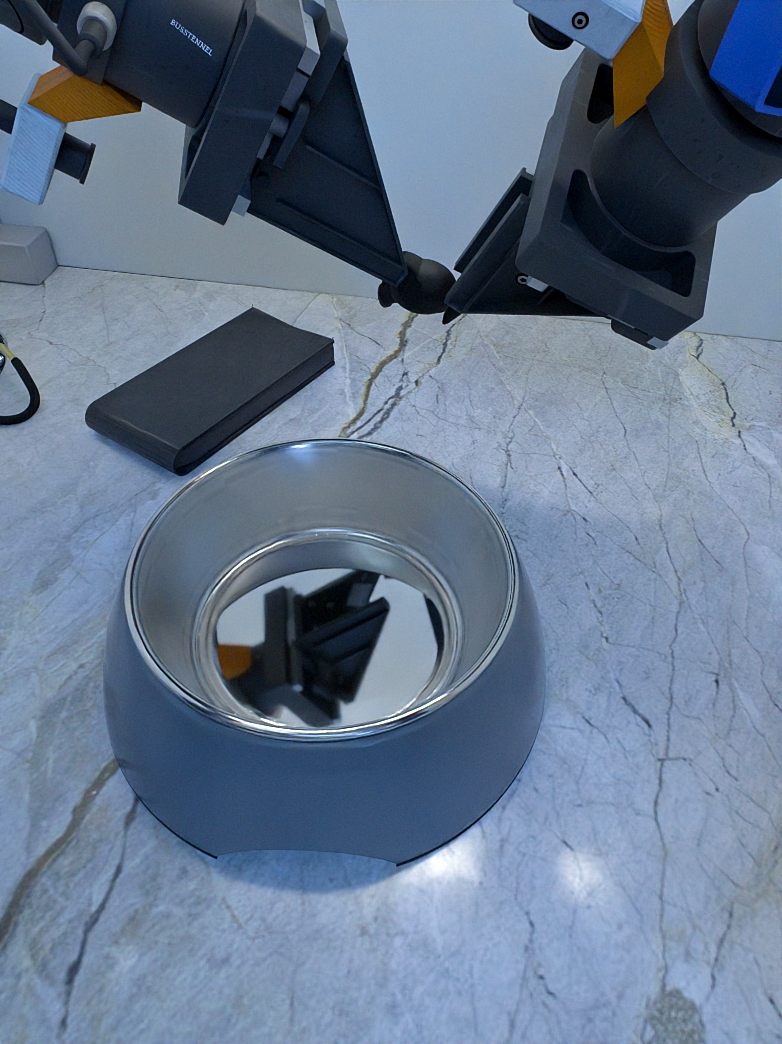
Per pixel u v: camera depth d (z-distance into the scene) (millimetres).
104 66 247
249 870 285
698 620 384
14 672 343
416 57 482
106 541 404
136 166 559
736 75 199
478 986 260
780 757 329
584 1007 257
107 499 428
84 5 230
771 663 366
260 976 259
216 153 252
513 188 302
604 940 273
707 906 283
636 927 276
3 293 593
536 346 572
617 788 315
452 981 261
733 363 567
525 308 336
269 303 601
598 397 526
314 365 518
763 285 563
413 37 474
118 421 448
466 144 517
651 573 406
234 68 233
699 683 356
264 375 488
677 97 218
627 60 217
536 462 470
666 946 272
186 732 260
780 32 184
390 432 486
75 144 285
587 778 318
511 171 526
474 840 297
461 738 271
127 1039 245
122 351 540
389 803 265
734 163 221
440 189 542
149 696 268
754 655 369
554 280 264
